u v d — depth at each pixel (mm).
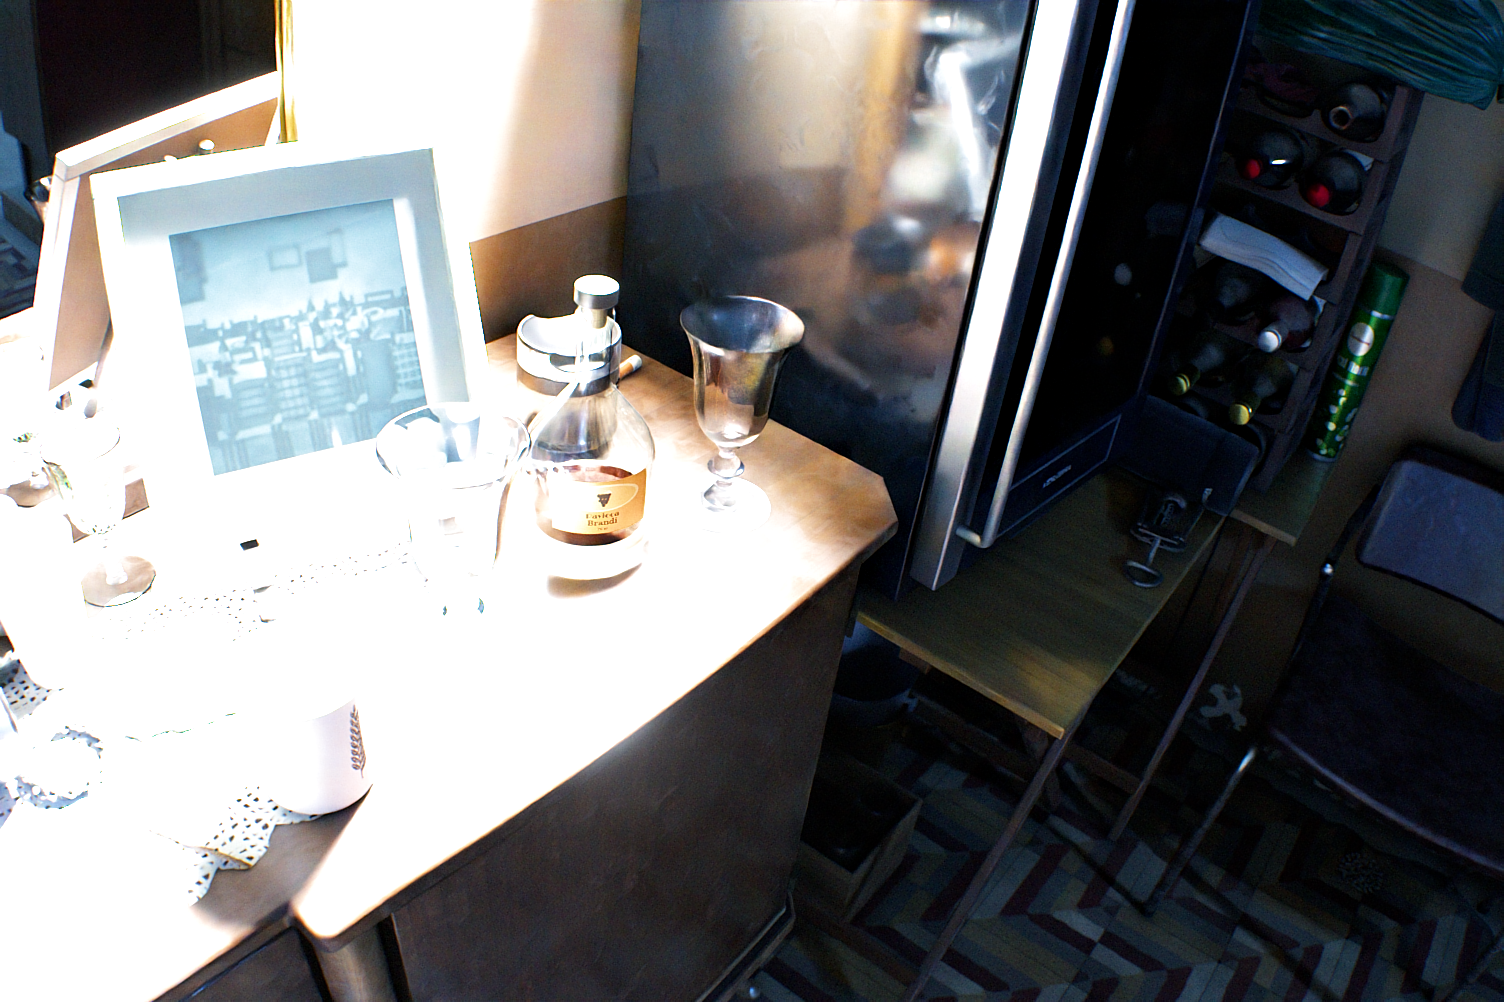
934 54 928
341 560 868
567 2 1107
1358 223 1303
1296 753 1463
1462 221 1484
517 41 1079
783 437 1109
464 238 865
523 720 755
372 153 814
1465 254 1500
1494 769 1448
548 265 1270
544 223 1234
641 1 1191
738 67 1090
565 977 914
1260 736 1540
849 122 1020
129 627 764
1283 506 1515
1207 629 1791
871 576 1214
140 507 878
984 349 1005
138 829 619
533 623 839
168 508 757
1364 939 1712
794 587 915
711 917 1145
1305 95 1287
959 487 1083
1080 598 1282
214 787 660
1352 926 1737
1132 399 1367
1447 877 1836
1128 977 1636
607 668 809
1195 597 2053
